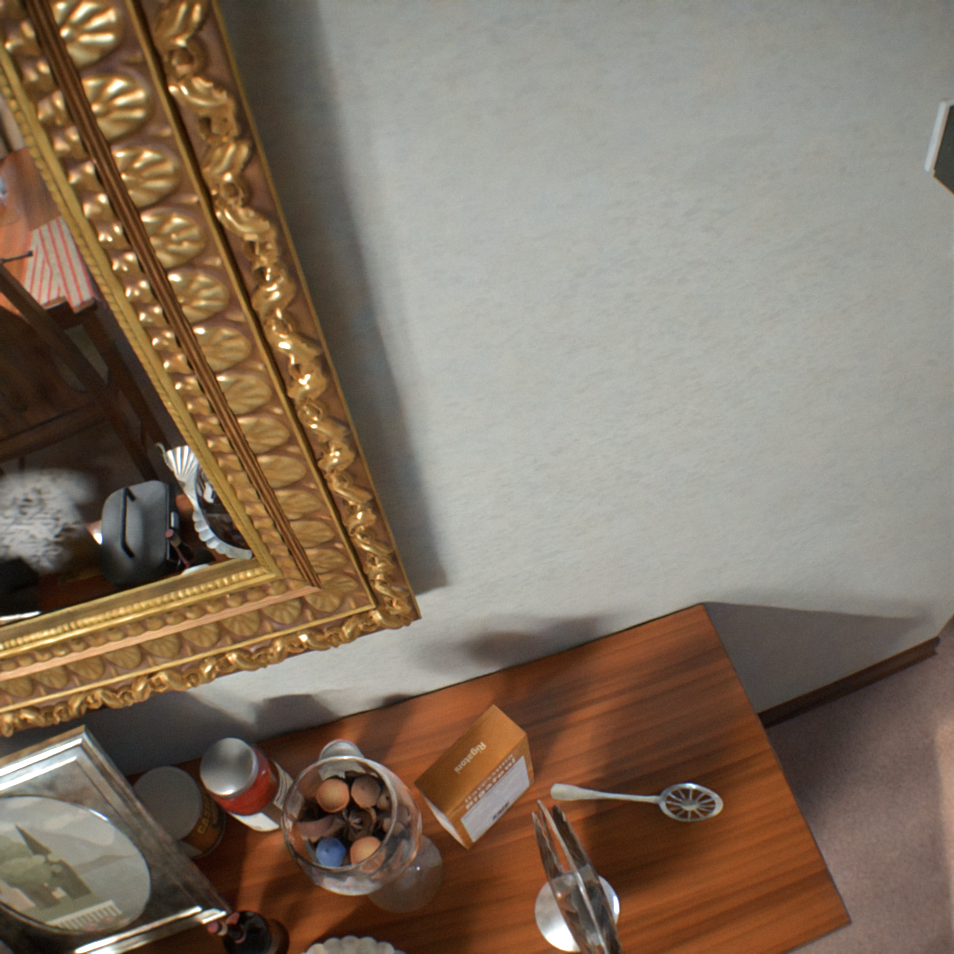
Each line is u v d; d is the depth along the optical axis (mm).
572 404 734
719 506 950
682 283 657
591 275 624
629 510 896
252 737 1066
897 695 1732
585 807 975
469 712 1071
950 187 602
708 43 492
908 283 739
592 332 672
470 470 763
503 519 839
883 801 1588
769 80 526
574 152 534
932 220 679
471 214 550
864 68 534
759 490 950
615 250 611
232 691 954
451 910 911
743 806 949
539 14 450
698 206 599
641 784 984
